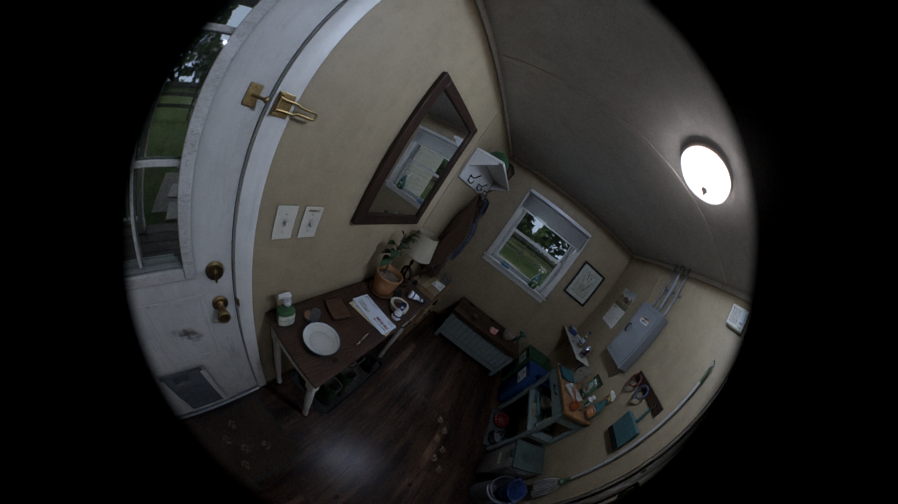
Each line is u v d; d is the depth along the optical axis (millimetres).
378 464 630
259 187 316
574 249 1961
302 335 544
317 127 370
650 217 829
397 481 546
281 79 211
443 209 1459
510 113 1186
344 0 148
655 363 566
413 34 341
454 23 376
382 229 946
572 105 663
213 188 211
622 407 568
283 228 454
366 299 965
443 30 382
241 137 218
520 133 1407
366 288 1046
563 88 596
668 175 437
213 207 229
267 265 463
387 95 463
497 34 491
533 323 2130
